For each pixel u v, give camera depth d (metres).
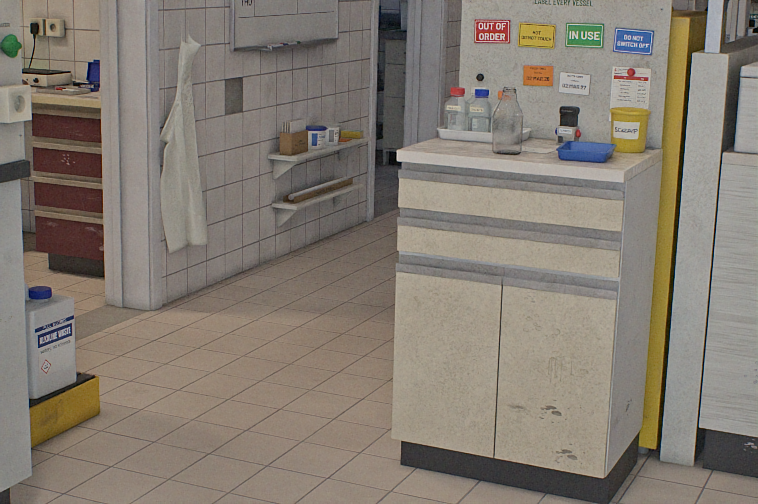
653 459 3.680
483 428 3.387
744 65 3.632
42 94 5.427
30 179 6.313
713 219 3.469
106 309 5.063
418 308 3.397
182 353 4.535
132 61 4.857
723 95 3.393
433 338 3.396
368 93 6.697
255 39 5.542
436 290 3.364
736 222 3.446
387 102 8.585
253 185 5.701
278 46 5.578
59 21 6.005
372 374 4.364
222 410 3.984
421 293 3.384
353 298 5.322
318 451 3.676
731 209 3.445
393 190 7.787
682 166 3.537
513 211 3.232
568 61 3.514
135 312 5.032
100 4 4.866
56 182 5.466
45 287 3.712
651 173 3.361
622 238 3.150
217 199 5.432
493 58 3.601
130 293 5.076
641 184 3.267
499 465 3.467
